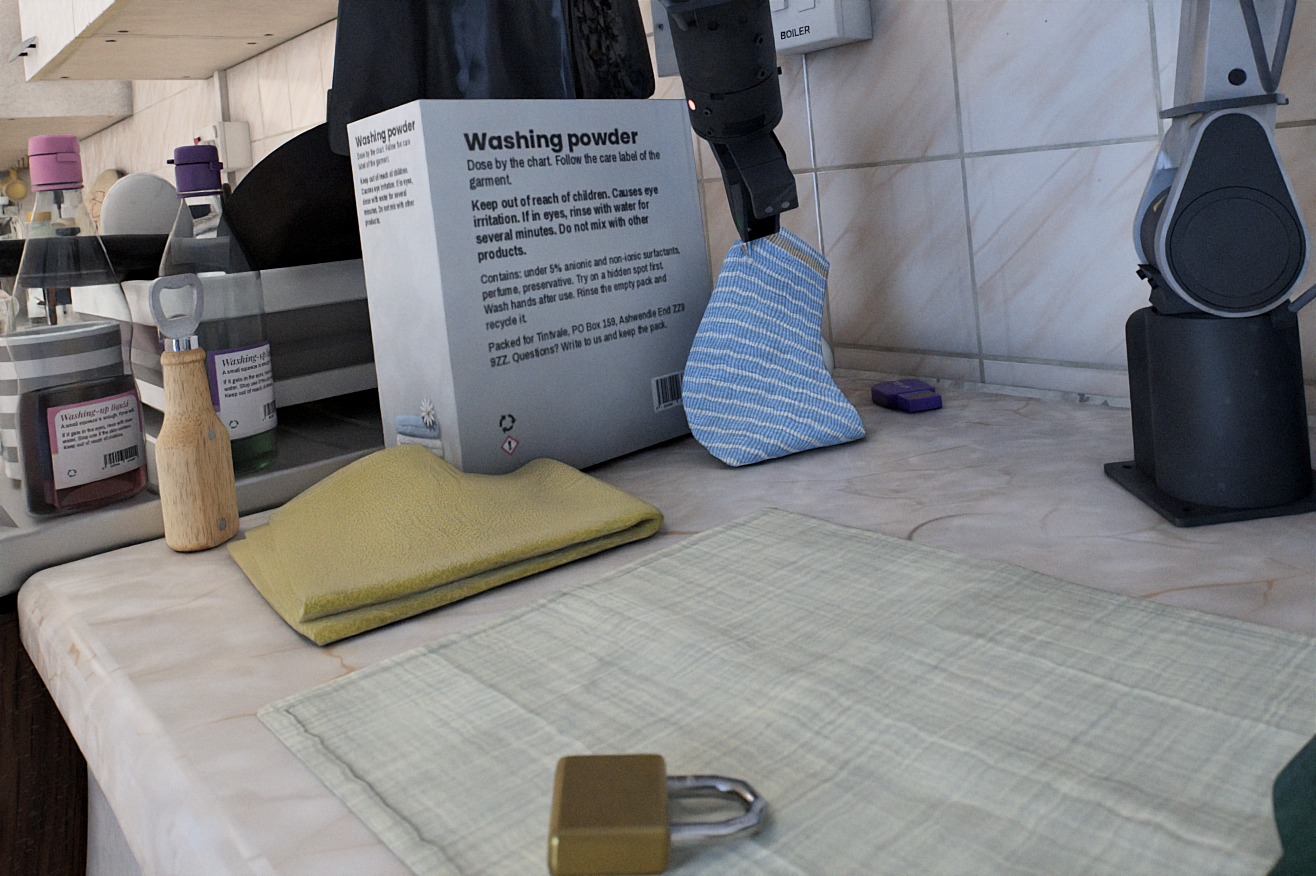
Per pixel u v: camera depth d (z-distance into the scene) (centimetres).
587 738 31.6
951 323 76.9
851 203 83.2
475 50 79.1
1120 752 28.2
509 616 41.6
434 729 32.8
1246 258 43.9
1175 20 63.0
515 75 81.3
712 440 61.5
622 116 66.7
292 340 79.1
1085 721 29.9
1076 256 69.0
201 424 53.9
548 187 62.0
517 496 53.9
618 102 66.6
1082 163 68.2
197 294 56.1
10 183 345.0
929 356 78.7
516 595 44.1
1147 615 36.5
